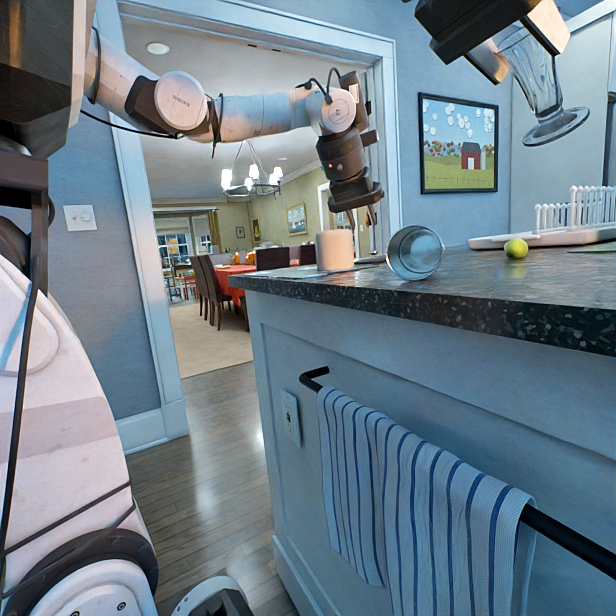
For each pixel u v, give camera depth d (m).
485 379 0.325
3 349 0.277
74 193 1.552
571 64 2.563
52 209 0.364
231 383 2.591
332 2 2.049
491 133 2.870
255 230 11.076
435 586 0.335
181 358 3.348
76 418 0.329
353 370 0.530
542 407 0.283
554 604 0.311
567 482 0.283
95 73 0.499
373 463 0.411
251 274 0.811
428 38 2.434
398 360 0.426
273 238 9.994
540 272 0.392
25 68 0.262
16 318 0.280
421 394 0.412
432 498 0.321
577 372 0.257
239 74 3.458
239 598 0.785
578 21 2.472
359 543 0.451
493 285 0.336
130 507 0.382
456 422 0.373
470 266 0.529
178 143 5.347
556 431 0.277
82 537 0.352
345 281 0.496
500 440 0.330
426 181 2.578
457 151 2.700
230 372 2.832
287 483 0.881
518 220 3.078
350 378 0.541
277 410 0.855
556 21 0.308
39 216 0.328
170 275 10.984
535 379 0.284
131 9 1.602
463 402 0.361
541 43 0.314
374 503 0.420
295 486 0.835
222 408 2.186
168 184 8.192
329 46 2.073
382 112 2.324
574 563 0.289
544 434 0.293
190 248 11.165
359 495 0.434
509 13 0.289
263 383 0.889
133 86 0.513
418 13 0.327
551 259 0.514
